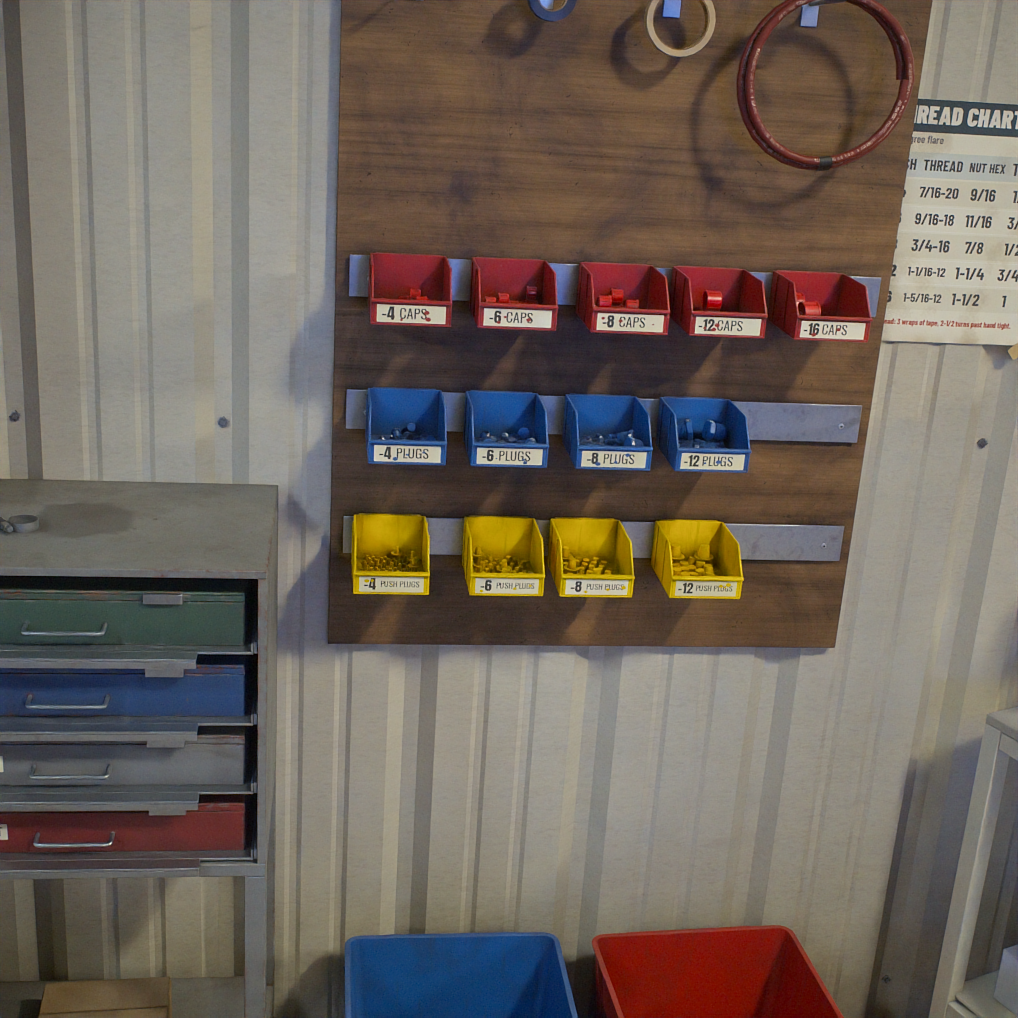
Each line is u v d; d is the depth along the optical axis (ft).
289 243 6.647
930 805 8.196
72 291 6.604
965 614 7.797
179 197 6.518
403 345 6.801
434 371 6.862
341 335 6.749
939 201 6.928
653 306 6.692
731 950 8.033
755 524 7.297
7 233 6.552
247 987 6.598
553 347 6.891
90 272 6.597
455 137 6.503
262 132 6.465
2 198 6.498
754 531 7.308
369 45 6.325
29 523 6.158
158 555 6.008
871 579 7.602
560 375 6.942
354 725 7.534
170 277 6.635
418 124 6.464
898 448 7.363
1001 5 6.664
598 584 6.818
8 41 6.262
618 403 6.975
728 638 7.540
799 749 7.908
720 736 7.820
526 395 6.906
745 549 7.336
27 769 6.172
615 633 7.451
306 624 7.306
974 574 7.713
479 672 7.530
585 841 8.031
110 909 7.752
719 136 6.642
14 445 6.888
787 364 7.061
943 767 8.093
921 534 7.547
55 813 6.259
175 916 7.799
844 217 6.843
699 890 8.148
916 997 8.597
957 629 7.844
